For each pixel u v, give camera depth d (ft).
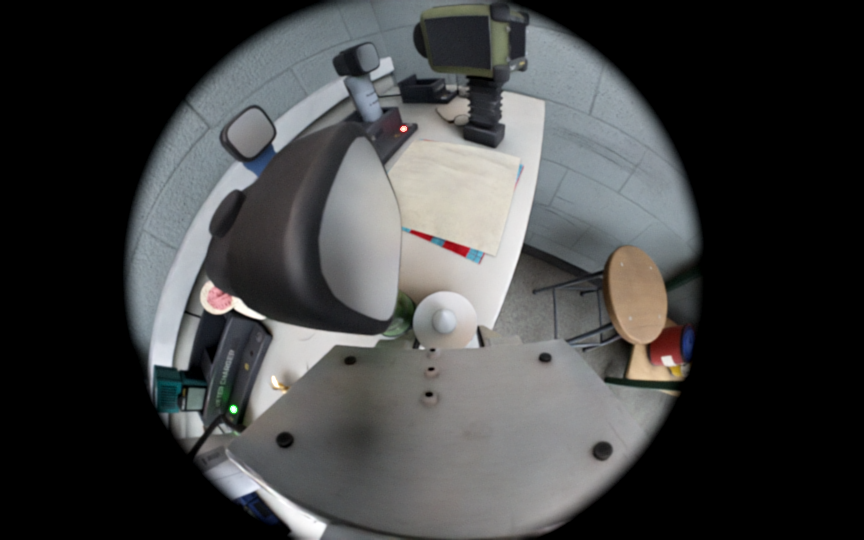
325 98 0.970
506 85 1.192
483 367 0.245
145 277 0.444
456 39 0.355
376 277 0.168
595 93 0.741
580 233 2.314
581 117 1.036
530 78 1.000
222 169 0.755
